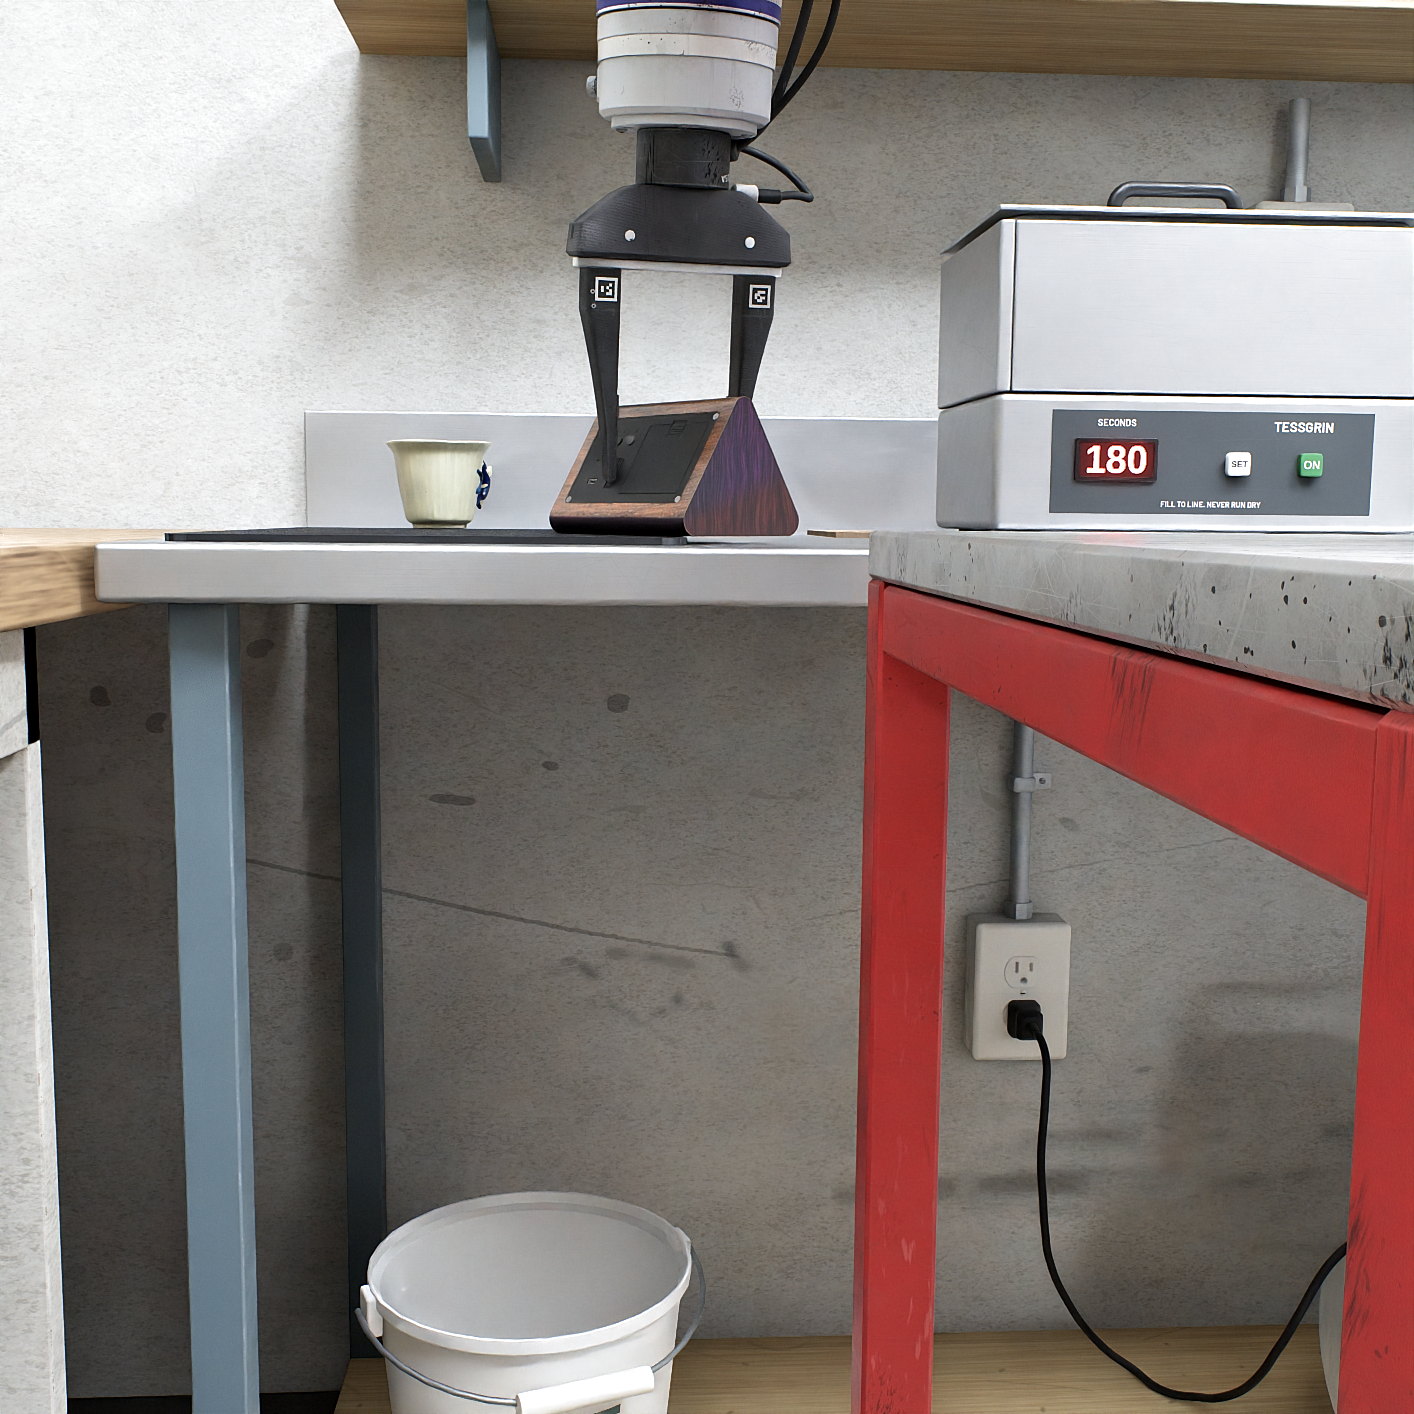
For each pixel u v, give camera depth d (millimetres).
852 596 805
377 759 1343
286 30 1305
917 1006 523
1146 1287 1486
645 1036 1426
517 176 1330
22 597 708
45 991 795
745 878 1415
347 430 1332
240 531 908
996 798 1421
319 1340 1440
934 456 1367
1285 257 953
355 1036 1356
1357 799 183
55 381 1326
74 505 1339
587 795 1396
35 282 1316
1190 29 1220
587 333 884
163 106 1306
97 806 1370
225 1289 847
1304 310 958
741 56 829
